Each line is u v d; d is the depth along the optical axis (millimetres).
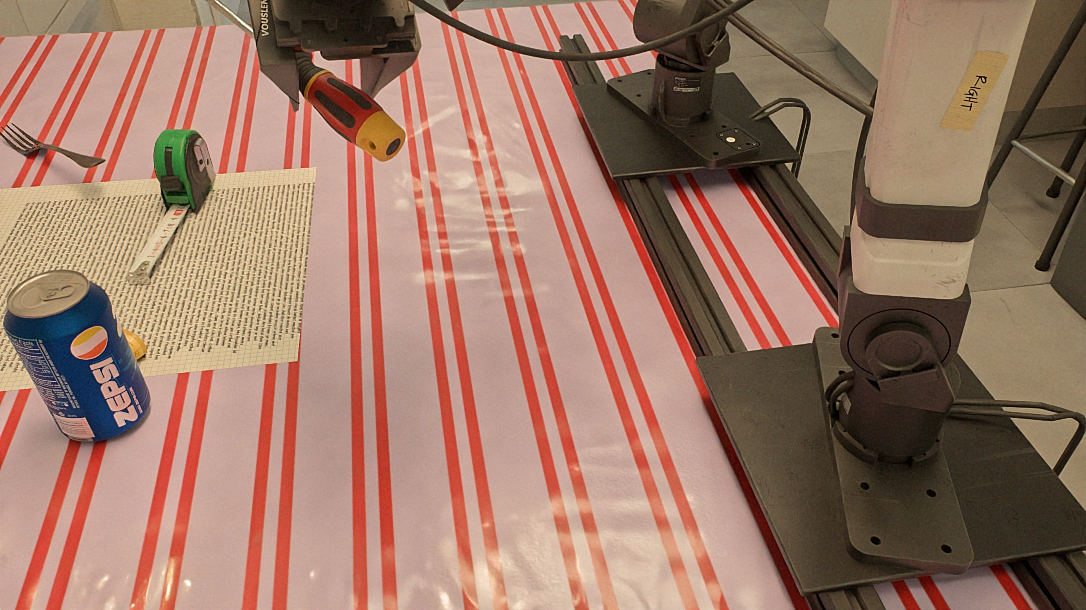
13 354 693
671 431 634
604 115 928
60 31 1799
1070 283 1809
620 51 460
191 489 592
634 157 862
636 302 746
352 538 562
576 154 936
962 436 585
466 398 658
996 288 1867
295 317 728
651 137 893
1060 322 1783
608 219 842
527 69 1095
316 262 787
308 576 541
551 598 530
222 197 867
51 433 630
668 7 811
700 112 889
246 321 724
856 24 2485
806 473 560
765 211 854
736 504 585
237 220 836
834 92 541
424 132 971
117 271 774
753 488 554
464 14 1229
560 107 1018
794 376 627
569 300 747
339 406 651
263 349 698
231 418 642
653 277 773
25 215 840
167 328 717
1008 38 380
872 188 446
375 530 567
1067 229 2036
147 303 741
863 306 477
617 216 846
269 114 1000
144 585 537
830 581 500
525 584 537
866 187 455
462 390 664
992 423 594
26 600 530
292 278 768
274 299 746
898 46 397
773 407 604
